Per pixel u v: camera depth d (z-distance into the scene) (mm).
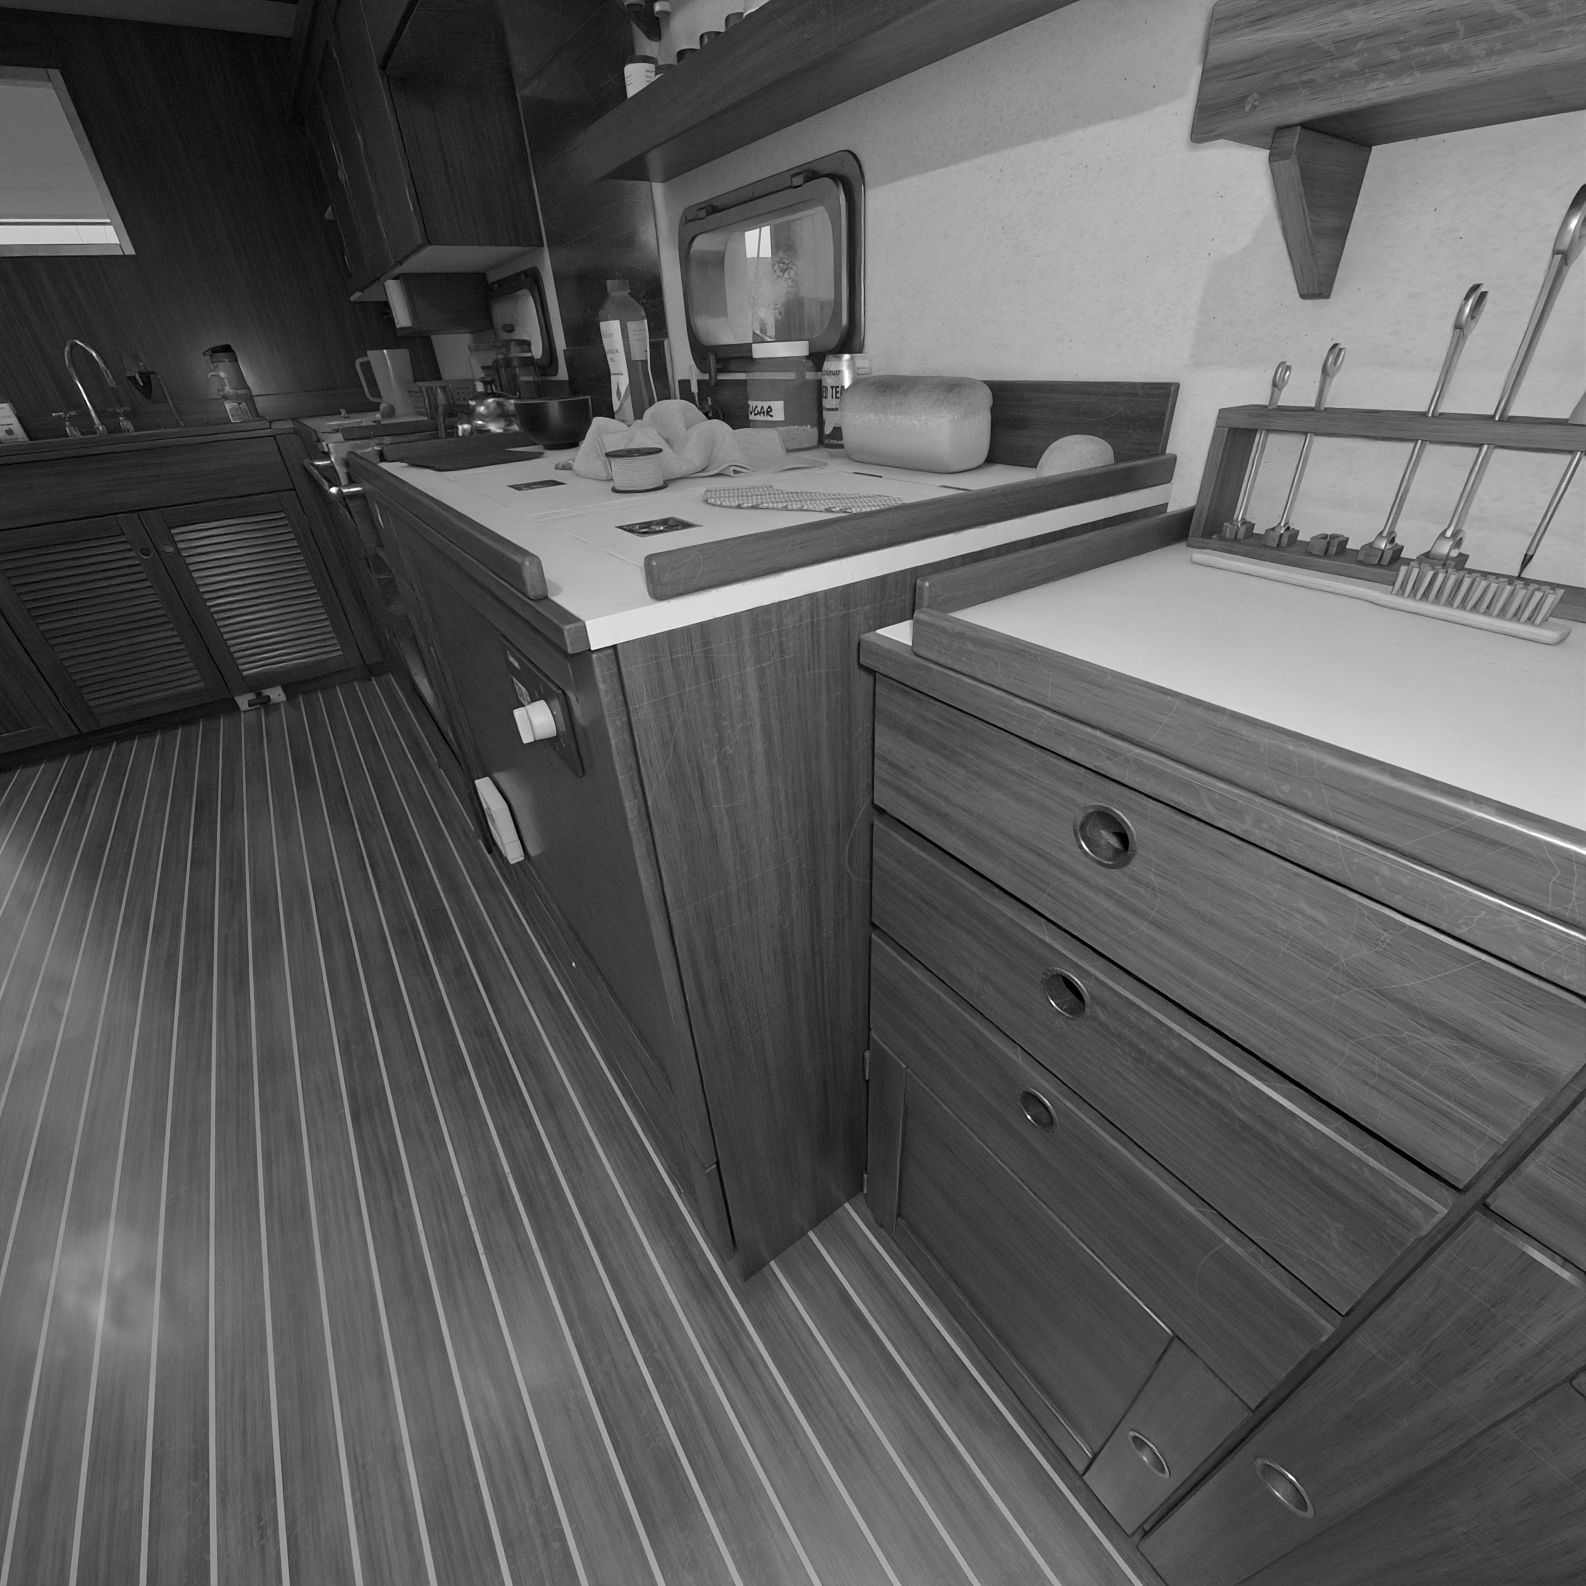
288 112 2253
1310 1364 414
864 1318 866
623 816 495
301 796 2004
